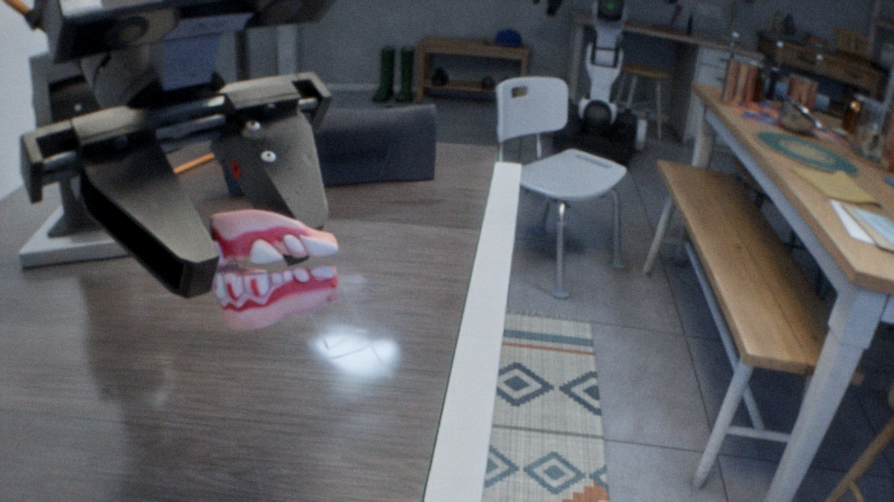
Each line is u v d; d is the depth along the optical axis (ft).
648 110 13.160
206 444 1.333
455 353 1.603
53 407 1.403
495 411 6.286
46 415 1.383
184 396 1.440
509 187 2.402
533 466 5.791
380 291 1.777
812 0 11.768
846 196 4.519
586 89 14.447
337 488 1.263
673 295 8.138
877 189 4.921
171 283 0.875
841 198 4.469
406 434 1.376
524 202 9.979
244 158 0.945
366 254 1.931
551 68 14.216
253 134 0.929
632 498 5.594
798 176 4.748
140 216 0.809
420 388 1.484
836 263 4.049
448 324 1.672
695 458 5.983
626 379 6.779
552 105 7.787
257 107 0.932
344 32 14.087
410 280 1.825
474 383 1.521
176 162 2.568
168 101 0.888
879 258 3.701
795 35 12.485
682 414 6.426
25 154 0.768
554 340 7.180
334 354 1.564
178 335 1.610
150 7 0.671
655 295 8.095
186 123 0.909
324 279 0.877
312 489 1.259
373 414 1.416
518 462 5.818
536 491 5.584
